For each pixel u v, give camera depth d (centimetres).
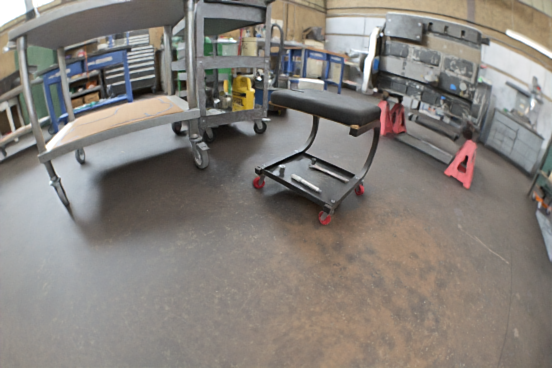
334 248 64.0
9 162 120.1
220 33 152.1
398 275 53.4
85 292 42.6
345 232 70.0
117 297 44.3
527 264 40.3
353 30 452.6
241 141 135.3
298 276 55.4
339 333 40.8
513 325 23.4
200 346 37.7
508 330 23.3
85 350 29.0
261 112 134.8
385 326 40.5
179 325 41.4
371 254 61.3
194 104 87.8
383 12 350.7
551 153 86.6
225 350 37.6
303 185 78.8
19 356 16.3
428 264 55.3
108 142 139.0
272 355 37.1
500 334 24.2
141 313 42.1
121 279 49.3
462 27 71.3
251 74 292.7
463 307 38.5
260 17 100.6
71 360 25.1
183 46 190.8
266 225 72.4
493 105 221.2
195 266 56.7
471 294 41.2
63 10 31.2
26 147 155.1
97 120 85.1
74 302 38.8
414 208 81.8
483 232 64.9
